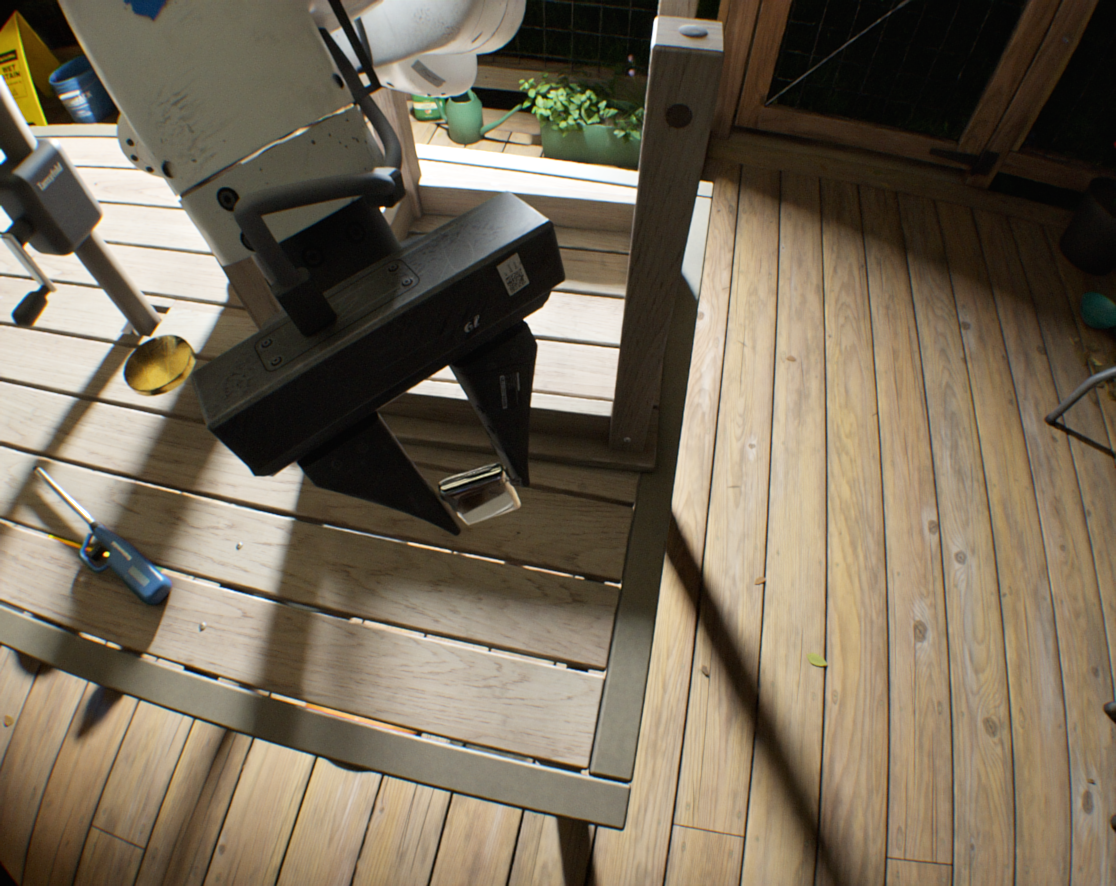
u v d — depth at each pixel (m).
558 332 0.771
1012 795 1.154
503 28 0.429
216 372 0.182
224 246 0.204
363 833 1.115
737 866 1.100
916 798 1.158
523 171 0.967
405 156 0.787
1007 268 1.957
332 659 0.580
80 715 1.191
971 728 1.227
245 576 0.619
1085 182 2.043
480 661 0.583
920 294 1.875
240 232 0.198
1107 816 1.117
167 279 0.836
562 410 0.648
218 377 0.181
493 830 1.127
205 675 0.585
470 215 0.207
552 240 0.202
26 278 0.849
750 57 1.985
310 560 0.630
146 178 0.961
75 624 0.584
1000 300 1.877
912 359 1.738
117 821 1.090
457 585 0.621
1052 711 1.240
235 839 1.094
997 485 1.531
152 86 0.168
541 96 2.070
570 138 2.079
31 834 1.053
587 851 1.112
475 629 0.599
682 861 1.105
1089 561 1.423
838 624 1.344
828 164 2.209
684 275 0.851
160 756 1.163
